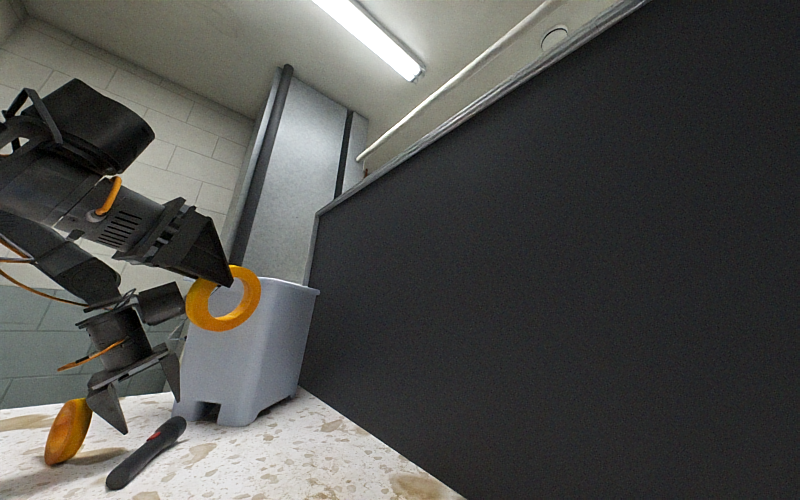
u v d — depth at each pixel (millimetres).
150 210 269
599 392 295
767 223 236
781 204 233
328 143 1757
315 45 1500
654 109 323
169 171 1667
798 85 242
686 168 287
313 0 1216
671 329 265
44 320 1223
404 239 656
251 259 1284
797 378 206
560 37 1350
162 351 476
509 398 368
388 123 2073
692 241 269
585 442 294
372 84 1732
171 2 1326
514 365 374
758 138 253
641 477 255
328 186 1678
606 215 334
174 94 1783
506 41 1015
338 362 751
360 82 1722
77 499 338
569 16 1294
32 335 1192
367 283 739
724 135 271
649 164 313
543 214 397
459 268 496
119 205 248
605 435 282
